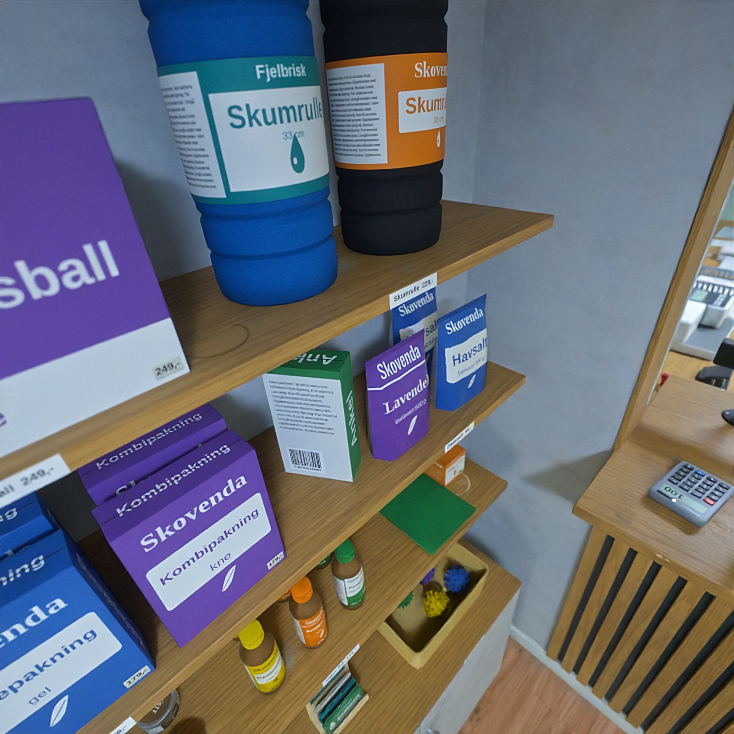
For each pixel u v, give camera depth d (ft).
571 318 3.018
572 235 2.768
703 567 2.394
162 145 1.645
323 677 2.362
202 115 1.184
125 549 1.245
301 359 1.884
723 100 2.005
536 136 2.669
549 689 4.883
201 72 1.124
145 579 1.335
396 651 3.442
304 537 1.918
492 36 2.607
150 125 1.594
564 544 4.038
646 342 2.720
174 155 1.687
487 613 3.638
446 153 2.797
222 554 1.547
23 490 0.925
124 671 1.415
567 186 2.663
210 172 1.273
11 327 0.873
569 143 2.552
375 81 1.511
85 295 0.944
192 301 1.610
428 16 1.460
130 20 1.445
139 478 1.487
